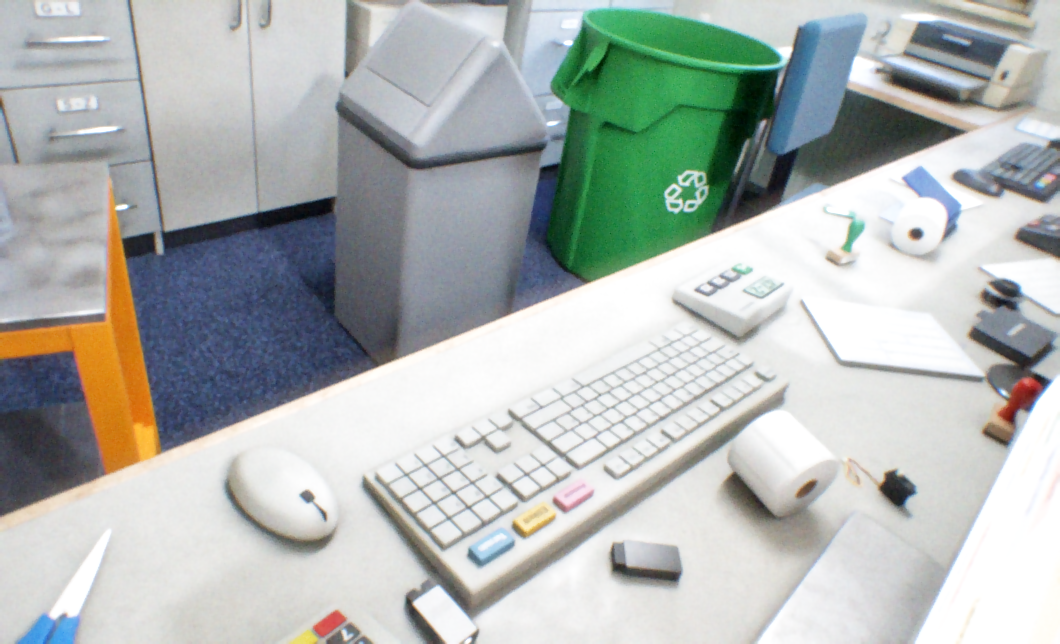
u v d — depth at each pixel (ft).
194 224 6.875
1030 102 7.516
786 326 2.907
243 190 7.047
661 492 2.033
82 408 3.740
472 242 5.438
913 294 3.338
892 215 4.111
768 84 6.536
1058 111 7.369
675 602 1.737
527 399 2.185
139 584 1.555
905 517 2.105
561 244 7.827
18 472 3.352
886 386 2.663
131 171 6.197
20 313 2.373
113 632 1.461
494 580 1.636
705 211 7.209
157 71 5.912
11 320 2.344
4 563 1.545
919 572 1.883
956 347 2.936
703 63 6.042
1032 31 7.330
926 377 2.759
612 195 7.043
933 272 3.580
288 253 7.255
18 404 5.048
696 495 2.045
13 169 3.152
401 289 5.299
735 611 1.742
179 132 6.306
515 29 8.197
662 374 2.380
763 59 7.205
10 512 3.173
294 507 1.679
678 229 7.180
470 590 1.599
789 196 9.447
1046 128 6.622
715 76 6.153
